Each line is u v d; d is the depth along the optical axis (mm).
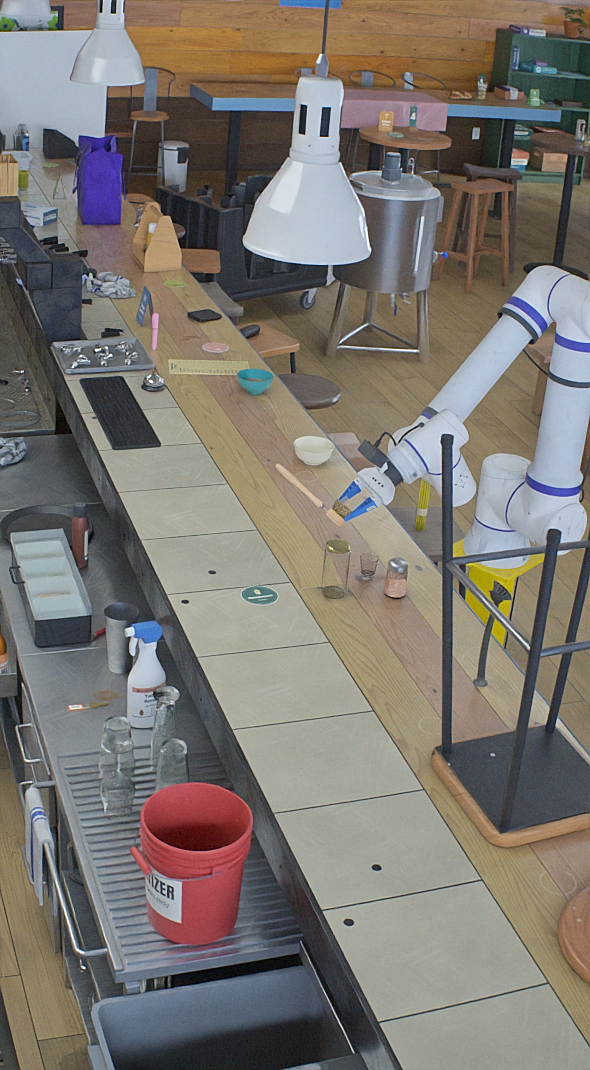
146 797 3199
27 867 3714
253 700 3172
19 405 5173
